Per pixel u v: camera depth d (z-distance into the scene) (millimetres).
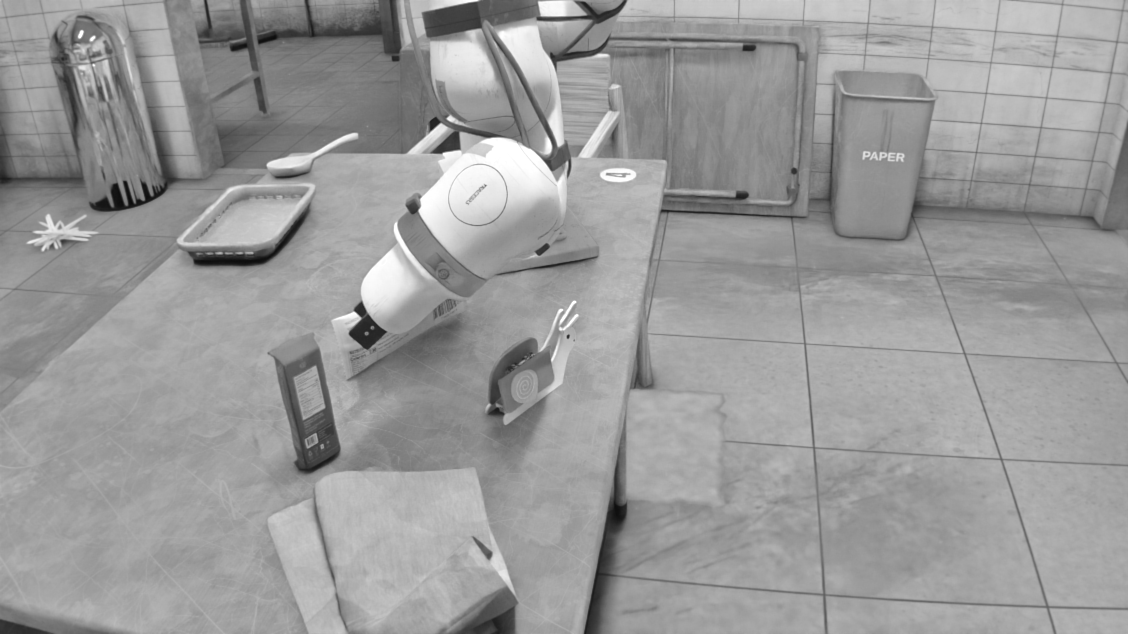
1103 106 2479
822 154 2762
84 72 2788
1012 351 2026
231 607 569
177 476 691
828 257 2488
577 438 716
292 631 551
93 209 3082
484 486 670
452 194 593
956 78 2545
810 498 1638
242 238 1080
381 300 610
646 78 2685
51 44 2771
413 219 606
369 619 540
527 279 956
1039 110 2535
